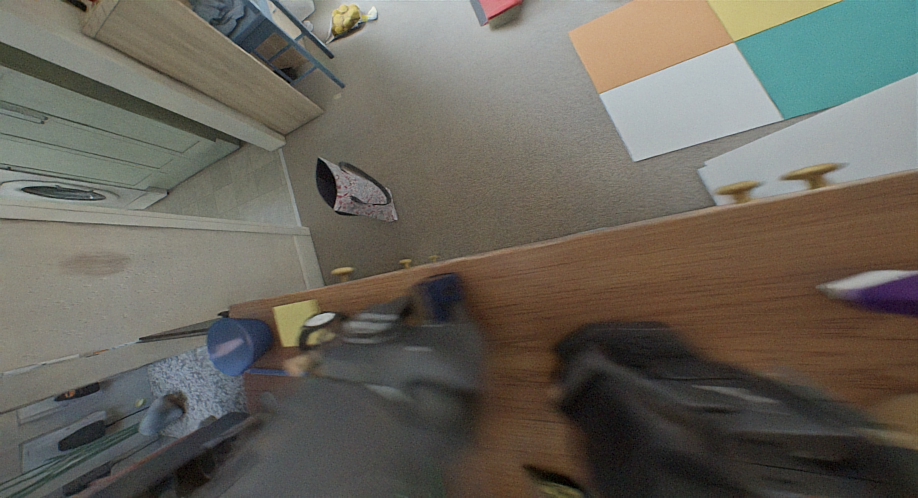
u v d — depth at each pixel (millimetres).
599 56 834
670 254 148
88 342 570
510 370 183
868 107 386
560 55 885
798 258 128
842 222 123
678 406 87
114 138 1280
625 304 157
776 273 131
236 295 901
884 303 103
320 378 69
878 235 118
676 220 148
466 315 122
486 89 989
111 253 654
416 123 1112
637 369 140
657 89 771
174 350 328
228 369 271
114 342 605
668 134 758
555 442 171
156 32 798
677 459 63
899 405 112
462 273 199
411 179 1117
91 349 570
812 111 643
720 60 715
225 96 1100
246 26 895
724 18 713
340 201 753
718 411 96
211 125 1178
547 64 902
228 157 1683
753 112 686
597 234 164
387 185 1167
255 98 1145
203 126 1439
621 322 157
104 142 1300
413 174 1113
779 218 131
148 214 745
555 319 172
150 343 484
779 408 89
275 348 287
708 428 81
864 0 613
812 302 126
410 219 1115
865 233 120
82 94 1009
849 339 121
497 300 188
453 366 64
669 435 67
